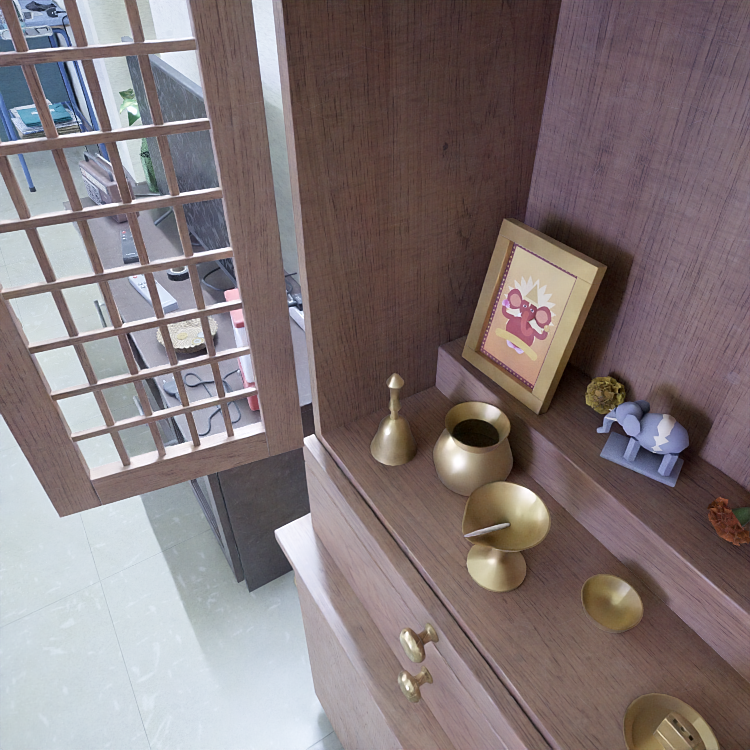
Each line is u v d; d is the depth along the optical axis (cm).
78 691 129.3
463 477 63.8
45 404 56.9
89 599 145.5
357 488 69.8
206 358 61.4
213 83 45.8
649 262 60.1
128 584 148.5
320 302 62.8
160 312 56.5
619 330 66.5
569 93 61.2
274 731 123.3
